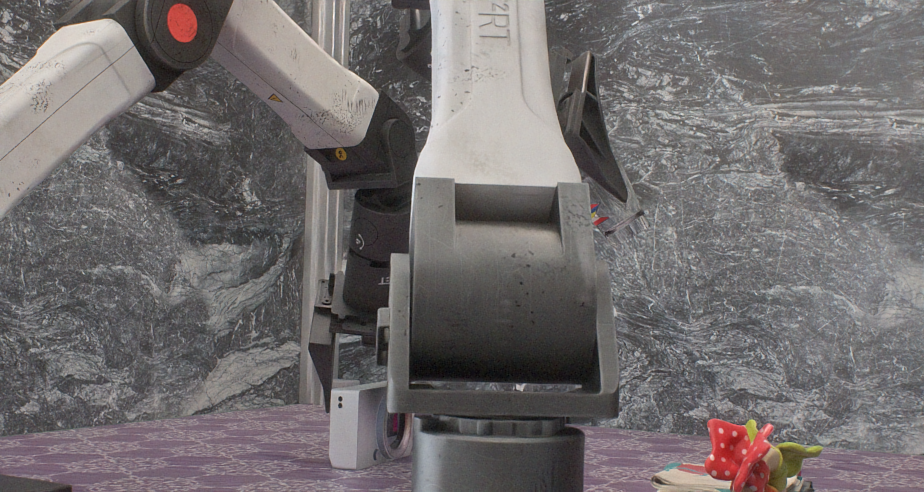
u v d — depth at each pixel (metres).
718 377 1.386
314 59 0.916
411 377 0.425
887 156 1.301
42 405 1.246
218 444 1.187
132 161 1.358
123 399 1.349
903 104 1.295
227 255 1.507
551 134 0.451
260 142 1.563
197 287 1.457
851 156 1.321
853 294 1.313
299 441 1.230
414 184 0.442
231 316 1.515
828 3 1.341
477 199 0.443
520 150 0.445
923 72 1.286
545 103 0.463
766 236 1.365
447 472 0.392
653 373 1.426
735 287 1.380
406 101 1.622
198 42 0.790
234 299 1.520
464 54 0.473
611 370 0.407
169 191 1.412
